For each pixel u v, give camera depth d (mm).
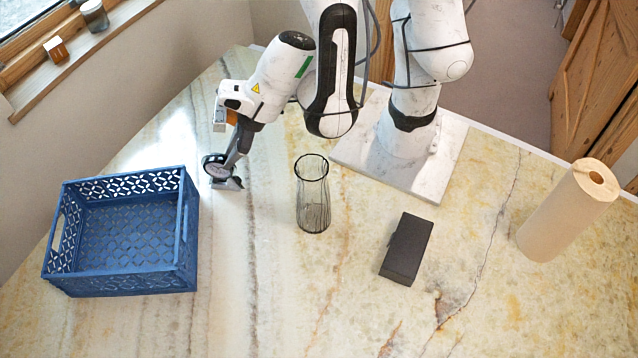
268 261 800
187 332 701
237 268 789
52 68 879
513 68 2372
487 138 1012
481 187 912
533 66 2403
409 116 842
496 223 849
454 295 748
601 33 1444
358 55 1522
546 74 2355
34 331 671
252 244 824
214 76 1174
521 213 864
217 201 890
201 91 1131
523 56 2471
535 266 779
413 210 874
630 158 1171
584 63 1645
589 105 1457
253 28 1676
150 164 960
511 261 789
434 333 701
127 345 675
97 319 704
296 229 846
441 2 591
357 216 866
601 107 1266
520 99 2177
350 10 527
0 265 864
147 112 1284
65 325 688
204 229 845
